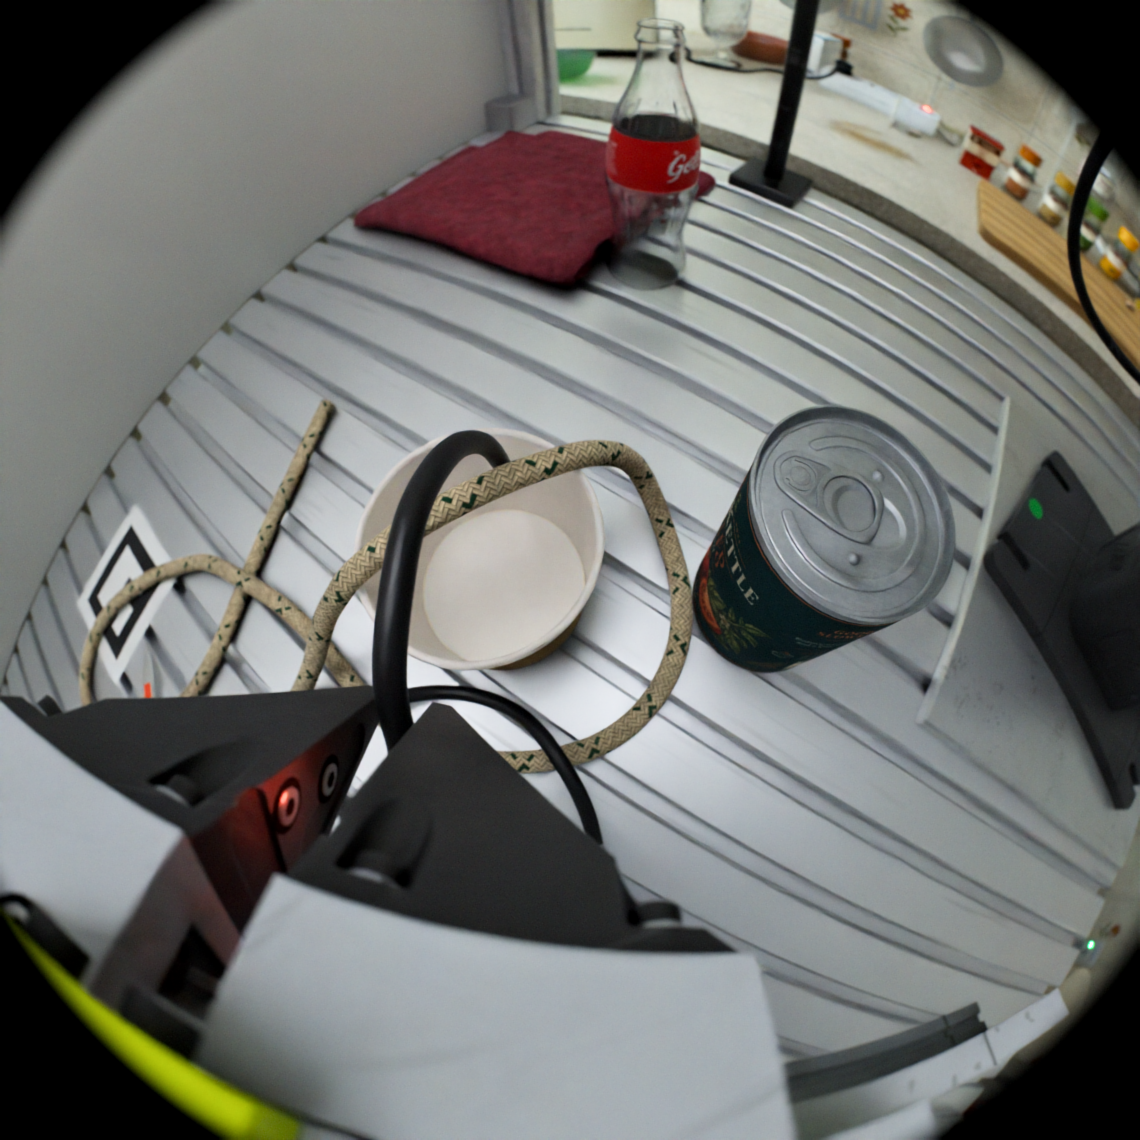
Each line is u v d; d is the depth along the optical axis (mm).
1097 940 497
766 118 427
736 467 247
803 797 204
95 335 210
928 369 268
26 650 226
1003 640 199
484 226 298
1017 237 336
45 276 144
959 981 147
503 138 377
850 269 308
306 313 307
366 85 256
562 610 220
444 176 333
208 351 302
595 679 215
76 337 195
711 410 258
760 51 516
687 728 217
